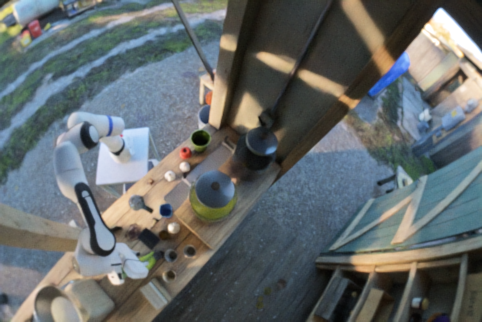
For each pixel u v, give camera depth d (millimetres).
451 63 4445
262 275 1657
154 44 2791
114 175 1060
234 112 1133
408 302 642
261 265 1703
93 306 471
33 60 2000
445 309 513
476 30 172
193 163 1077
